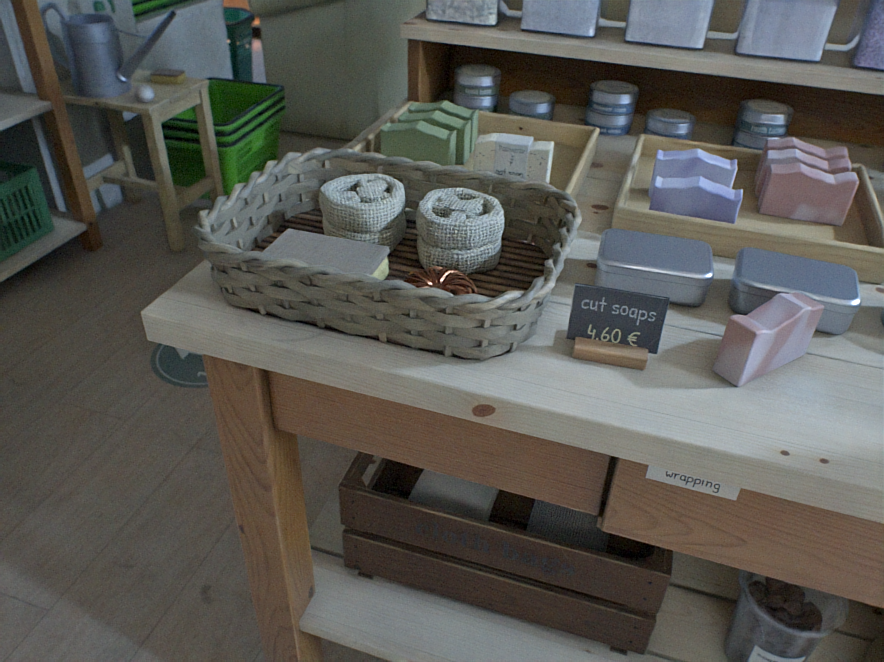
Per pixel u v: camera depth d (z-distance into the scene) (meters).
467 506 1.024
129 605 1.267
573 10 0.952
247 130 2.471
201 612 1.260
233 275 0.611
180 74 2.172
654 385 0.574
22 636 1.214
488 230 0.670
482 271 0.692
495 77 1.048
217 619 1.251
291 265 0.580
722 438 0.527
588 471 0.629
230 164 2.463
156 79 2.169
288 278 0.591
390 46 2.794
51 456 1.549
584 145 0.963
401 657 0.891
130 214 2.474
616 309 0.584
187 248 2.296
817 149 0.851
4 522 1.404
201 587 1.301
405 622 0.927
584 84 1.107
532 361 0.595
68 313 1.984
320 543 1.023
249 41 3.265
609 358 0.589
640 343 0.592
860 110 1.007
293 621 0.910
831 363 0.605
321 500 1.474
